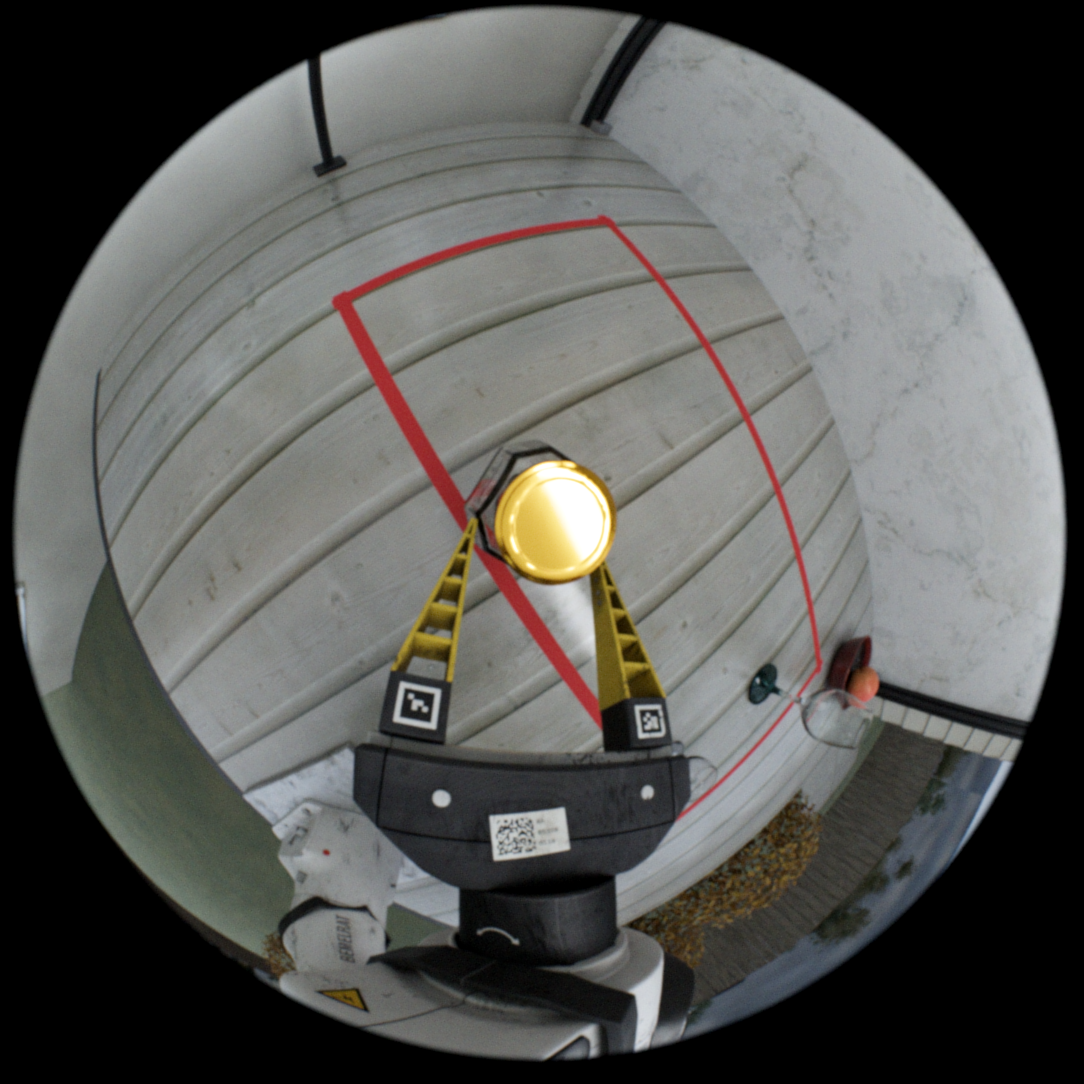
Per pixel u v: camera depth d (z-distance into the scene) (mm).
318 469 269
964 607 237
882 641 526
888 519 432
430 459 296
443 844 60
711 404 376
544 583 166
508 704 316
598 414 336
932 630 343
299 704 261
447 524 301
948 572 285
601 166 343
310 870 146
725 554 381
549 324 322
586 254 333
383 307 277
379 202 260
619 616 160
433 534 298
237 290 218
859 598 509
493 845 64
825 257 265
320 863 160
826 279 297
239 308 224
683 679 370
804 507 430
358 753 73
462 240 294
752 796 441
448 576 138
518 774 83
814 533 440
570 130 328
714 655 382
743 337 399
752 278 419
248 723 239
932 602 341
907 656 434
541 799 79
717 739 394
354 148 268
